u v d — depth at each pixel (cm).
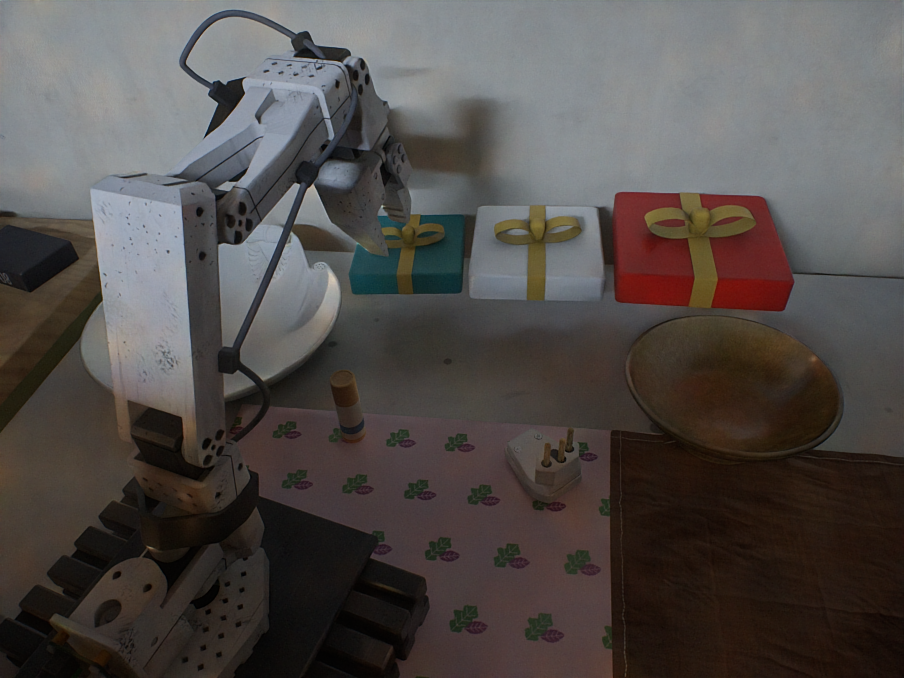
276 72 38.5
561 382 61.4
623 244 59.6
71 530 52.2
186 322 31.3
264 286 35.2
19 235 76.2
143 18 66.5
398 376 63.0
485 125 68.5
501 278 59.4
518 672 42.7
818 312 66.8
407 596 42.7
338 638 40.7
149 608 34.6
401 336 67.1
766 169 67.2
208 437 34.5
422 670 43.1
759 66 60.9
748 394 55.9
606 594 46.2
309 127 37.3
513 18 61.3
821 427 49.7
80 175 80.3
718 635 43.7
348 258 77.7
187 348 31.9
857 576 46.2
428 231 67.3
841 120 63.0
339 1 62.6
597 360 63.3
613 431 56.7
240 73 68.8
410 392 61.4
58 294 71.8
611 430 56.9
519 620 45.2
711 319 58.5
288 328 67.2
